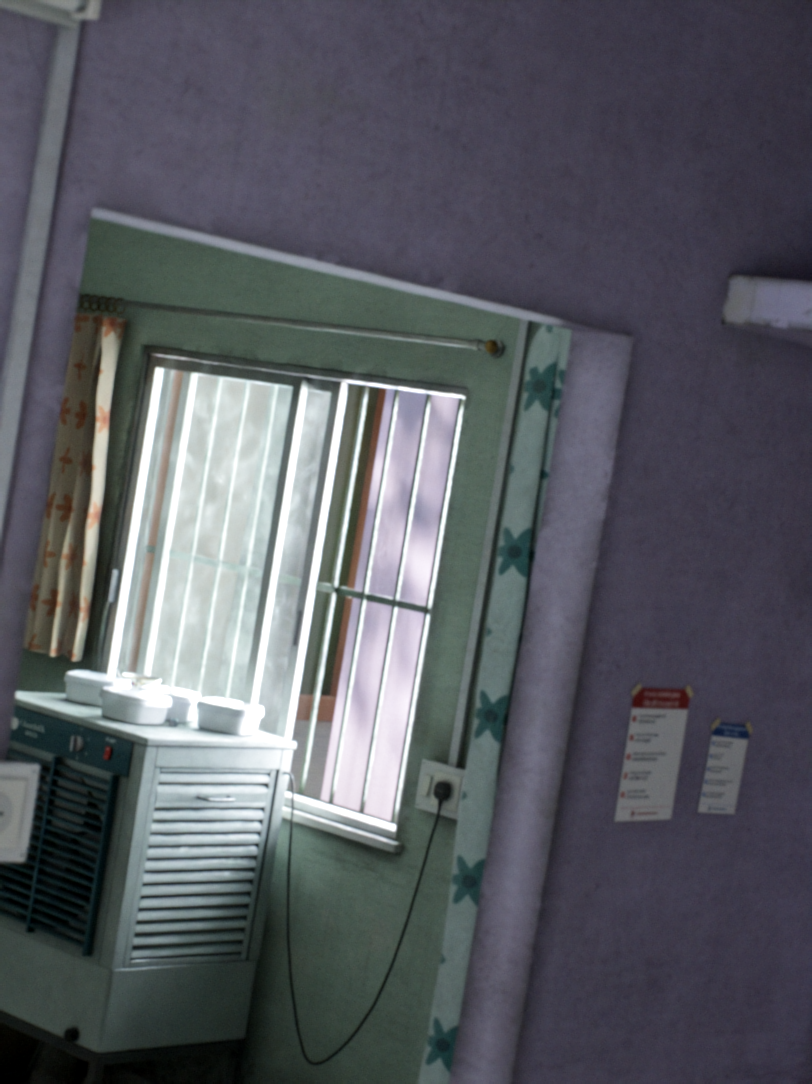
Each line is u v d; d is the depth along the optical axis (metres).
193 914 5.759
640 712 3.728
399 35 3.135
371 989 5.785
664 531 3.709
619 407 3.590
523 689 3.670
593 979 3.741
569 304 3.463
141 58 2.829
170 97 2.870
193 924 5.765
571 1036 3.720
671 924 3.874
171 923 5.717
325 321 6.073
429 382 5.817
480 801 3.750
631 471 3.626
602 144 3.467
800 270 3.873
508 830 3.667
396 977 5.735
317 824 5.908
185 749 5.655
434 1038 3.769
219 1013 5.864
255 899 5.906
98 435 6.497
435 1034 3.768
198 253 6.414
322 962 5.901
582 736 3.631
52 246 2.773
